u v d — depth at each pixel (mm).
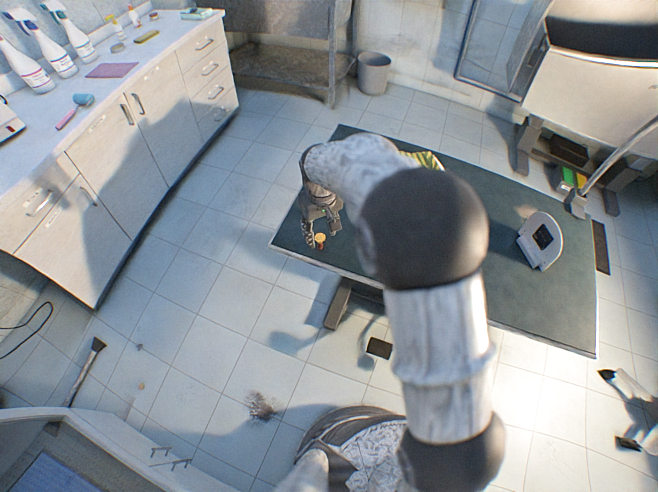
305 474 269
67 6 1315
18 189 927
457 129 2320
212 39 1641
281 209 1941
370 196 261
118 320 1596
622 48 1609
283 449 1316
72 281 1325
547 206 1071
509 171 2122
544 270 941
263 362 1516
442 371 244
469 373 238
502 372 1463
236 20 1915
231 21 1931
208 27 1589
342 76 2318
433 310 242
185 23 1518
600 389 1374
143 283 1708
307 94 2507
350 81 2607
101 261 1505
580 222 1039
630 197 2052
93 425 963
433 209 225
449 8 1840
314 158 504
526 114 2272
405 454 281
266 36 2587
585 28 1592
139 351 1518
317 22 1780
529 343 1528
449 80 2359
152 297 1668
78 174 1196
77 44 1268
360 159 333
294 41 2559
